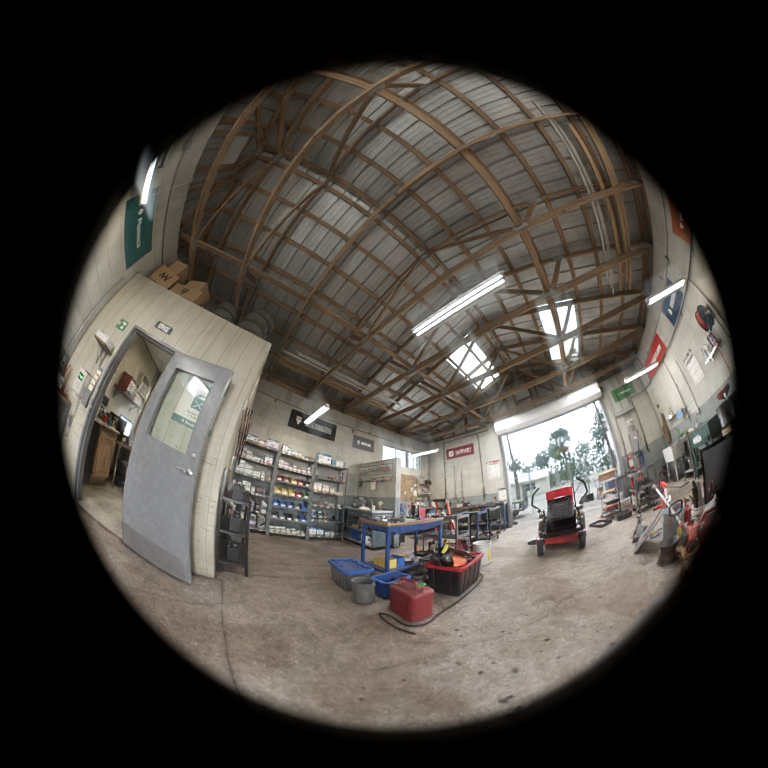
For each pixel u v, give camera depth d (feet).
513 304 12.003
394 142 3.378
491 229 7.289
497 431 18.707
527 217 4.354
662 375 4.560
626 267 3.470
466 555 5.171
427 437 24.985
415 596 3.046
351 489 15.928
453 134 2.400
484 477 18.629
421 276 11.642
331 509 13.785
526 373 17.787
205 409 3.565
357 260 10.110
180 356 3.442
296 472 12.852
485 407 22.794
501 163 3.238
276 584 3.356
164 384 2.869
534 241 6.747
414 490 21.243
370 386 18.077
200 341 4.265
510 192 4.643
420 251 10.306
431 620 2.542
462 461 21.535
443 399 21.587
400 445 22.595
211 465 3.665
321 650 1.126
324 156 4.027
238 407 4.936
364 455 18.464
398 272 11.204
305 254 8.983
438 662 0.969
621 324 7.476
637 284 4.044
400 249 10.054
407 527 6.891
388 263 10.635
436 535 8.542
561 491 7.539
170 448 2.510
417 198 6.620
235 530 3.806
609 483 12.543
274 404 13.800
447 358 16.674
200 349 4.236
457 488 20.418
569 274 7.368
